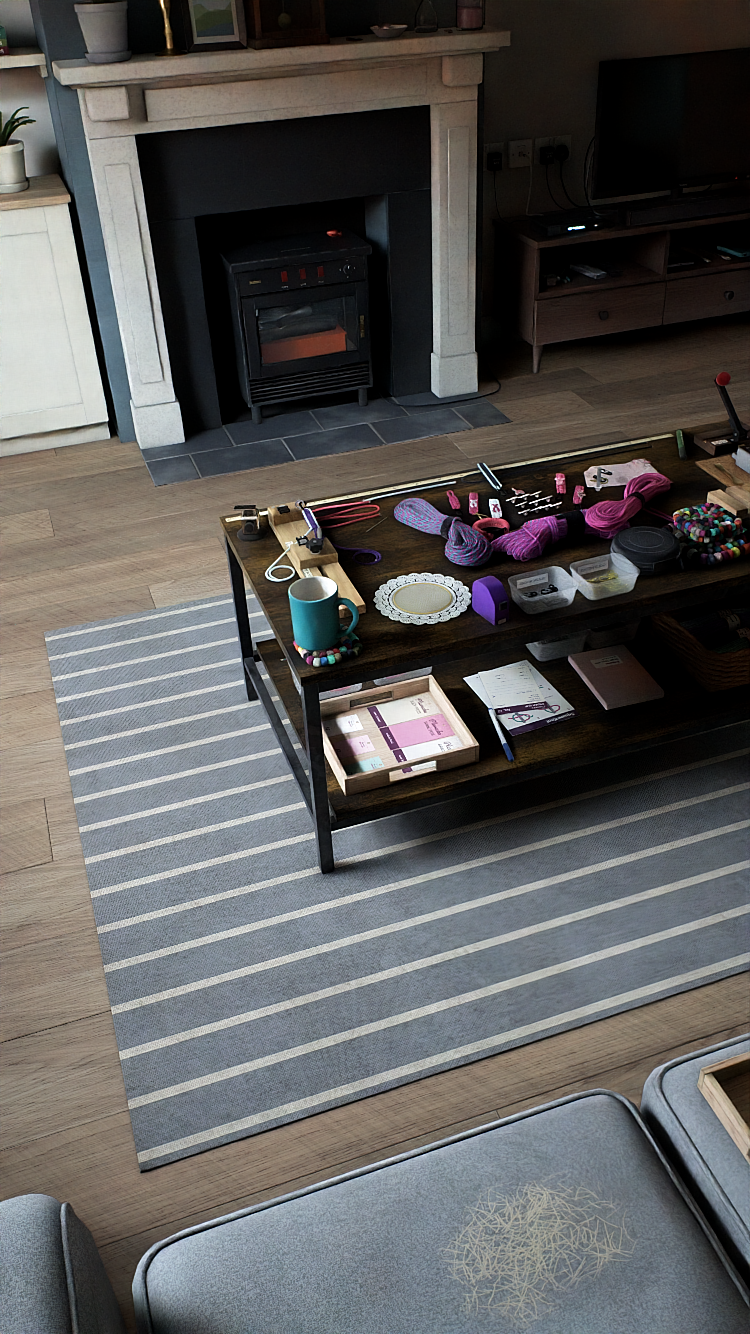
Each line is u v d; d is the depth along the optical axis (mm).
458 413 3738
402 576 1970
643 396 3801
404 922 1896
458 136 3390
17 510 3281
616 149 3805
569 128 3938
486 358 4174
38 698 2490
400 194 3498
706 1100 1111
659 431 3554
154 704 2446
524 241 3774
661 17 3834
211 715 2404
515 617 1851
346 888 1967
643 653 2289
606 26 3790
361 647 1778
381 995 1772
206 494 3314
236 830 2102
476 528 2074
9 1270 837
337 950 1852
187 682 2510
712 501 2145
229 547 2214
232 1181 1530
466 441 3553
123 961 1852
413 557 2033
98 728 2383
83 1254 879
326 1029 1724
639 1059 1661
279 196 3381
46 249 3275
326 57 3050
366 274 3556
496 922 1887
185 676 2529
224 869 2019
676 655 2257
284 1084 1647
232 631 2677
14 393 3469
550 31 3738
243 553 2073
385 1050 1688
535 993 1763
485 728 2107
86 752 2316
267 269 3444
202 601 2798
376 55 3089
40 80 3330
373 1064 1668
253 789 2197
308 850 2050
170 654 2606
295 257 3439
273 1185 1522
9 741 2365
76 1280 851
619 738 2065
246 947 1866
